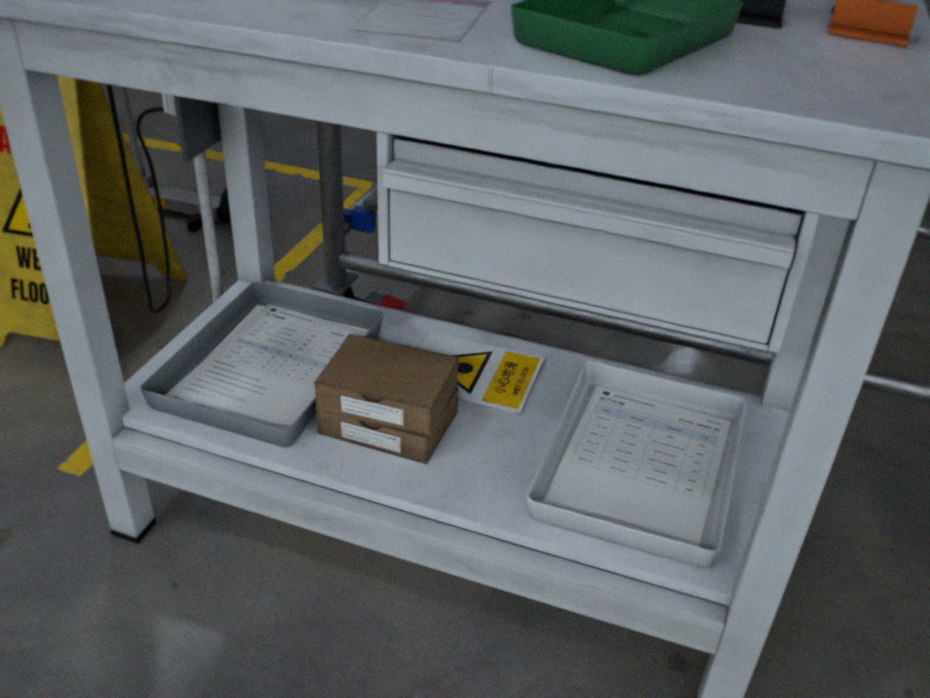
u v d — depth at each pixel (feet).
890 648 4.351
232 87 2.987
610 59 2.595
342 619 4.374
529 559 3.786
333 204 5.549
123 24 2.960
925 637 4.410
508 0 3.217
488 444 4.278
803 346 4.347
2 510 4.846
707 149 2.556
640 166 2.652
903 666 4.267
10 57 3.242
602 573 3.740
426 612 4.429
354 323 5.016
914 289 7.184
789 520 3.162
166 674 4.078
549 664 4.214
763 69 2.704
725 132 2.480
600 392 4.611
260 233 5.187
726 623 3.544
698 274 2.775
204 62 2.972
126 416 4.330
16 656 4.112
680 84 2.554
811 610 4.527
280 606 4.420
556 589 3.772
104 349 4.079
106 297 6.599
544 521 3.855
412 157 2.944
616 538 3.761
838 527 5.007
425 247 3.069
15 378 5.782
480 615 4.428
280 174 8.414
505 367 4.731
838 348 2.746
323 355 4.765
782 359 4.424
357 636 4.297
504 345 4.944
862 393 6.027
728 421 4.462
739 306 2.785
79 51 3.122
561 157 2.723
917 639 4.399
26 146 3.451
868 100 2.524
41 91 3.359
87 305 3.898
